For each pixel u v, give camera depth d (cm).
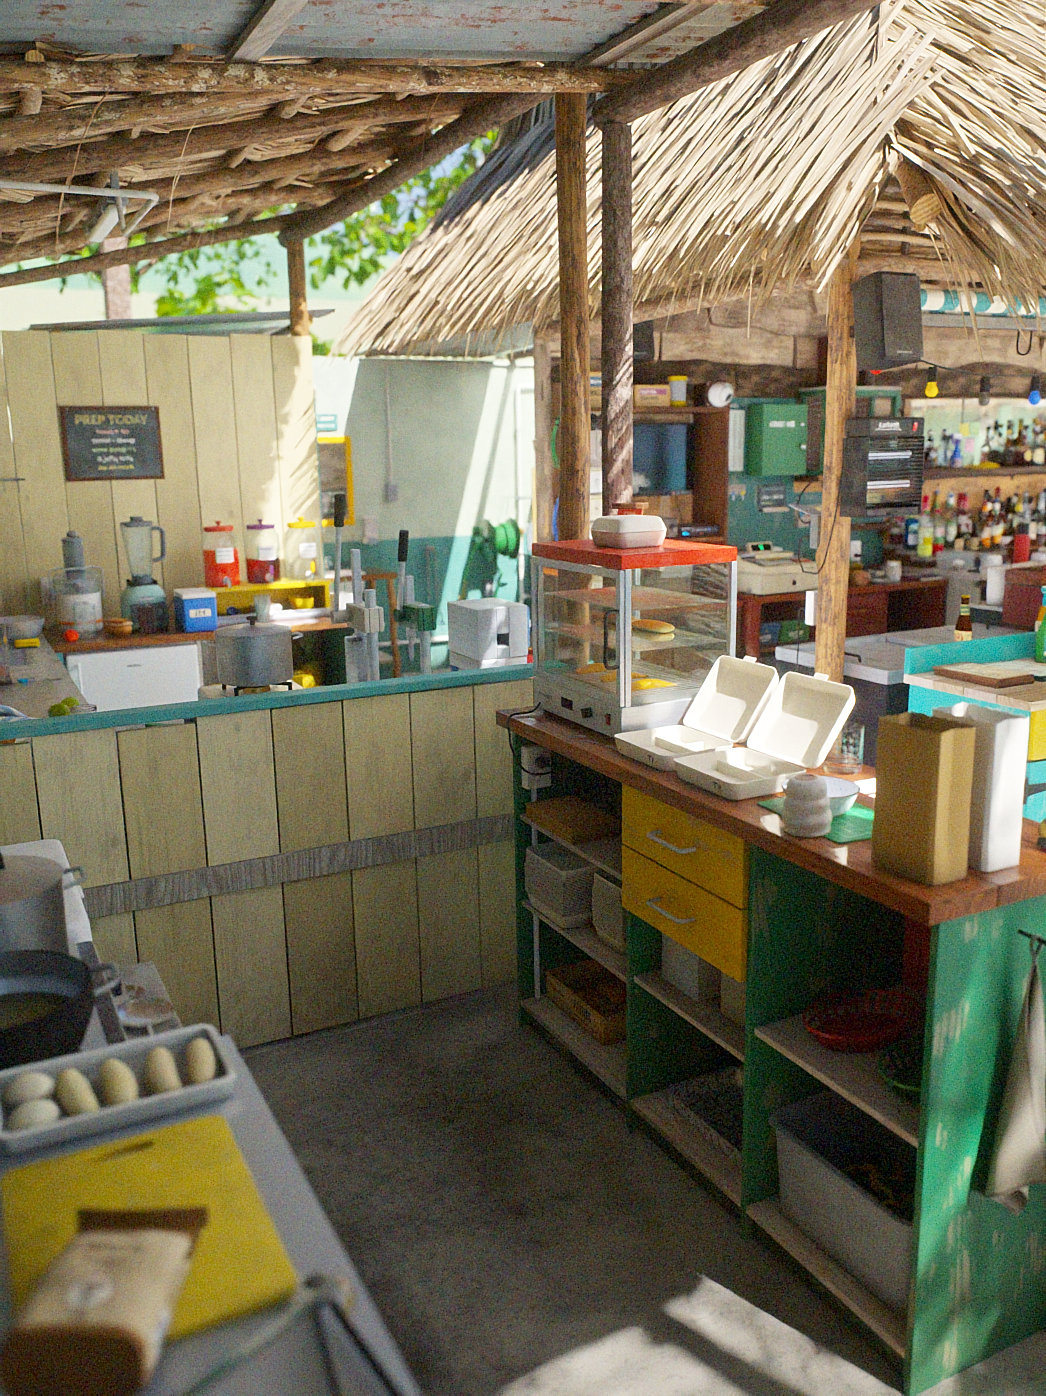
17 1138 132.3
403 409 805.5
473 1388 208.5
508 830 349.7
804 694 257.7
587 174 407.7
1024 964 196.9
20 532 522.5
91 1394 95.8
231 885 312.6
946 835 188.5
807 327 641.3
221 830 310.5
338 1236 249.5
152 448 540.5
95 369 524.5
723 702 278.3
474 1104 298.7
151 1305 99.6
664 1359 214.3
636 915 266.8
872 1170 246.0
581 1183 265.9
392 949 341.1
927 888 186.8
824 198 294.9
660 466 597.8
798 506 423.0
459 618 373.0
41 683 399.6
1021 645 409.4
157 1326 100.2
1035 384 449.7
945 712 200.7
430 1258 242.2
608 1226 251.1
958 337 694.1
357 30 262.5
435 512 830.6
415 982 346.8
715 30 295.8
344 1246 246.3
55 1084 147.8
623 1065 299.5
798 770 243.1
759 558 614.1
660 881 255.7
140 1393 99.3
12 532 521.0
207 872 308.8
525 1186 265.2
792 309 635.2
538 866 315.9
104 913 298.2
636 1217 253.8
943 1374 207.6
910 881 189.9
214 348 546.5
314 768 319.5
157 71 253.5
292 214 557.5
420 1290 233.0
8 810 284.7
